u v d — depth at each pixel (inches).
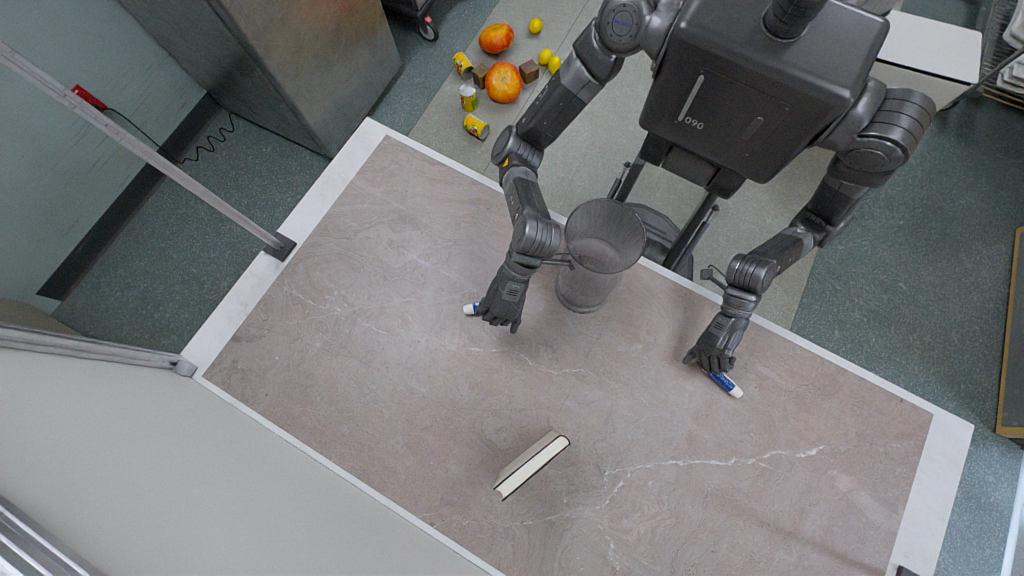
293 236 40.74
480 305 32.91
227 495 23.10
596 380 36.82
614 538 33.51
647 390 36.57
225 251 72.19
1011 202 73.91
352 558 24.14
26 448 17.96
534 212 28.59
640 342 37.69
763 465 34.90
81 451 19.77
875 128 23.85
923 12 85.38
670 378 36.83
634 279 39.28
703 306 38.55
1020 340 64.63
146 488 19.88
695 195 74.58
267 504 24.52
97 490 17.97
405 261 39.87
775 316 68.65
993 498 61.23
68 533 15.16
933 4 85.92
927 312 68.70
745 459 35.03
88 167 65.08
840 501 34.14
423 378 36.94
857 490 34.35
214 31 52.91
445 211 41.24
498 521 33.88
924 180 75.15
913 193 74.48
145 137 70.45
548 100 31.13
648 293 38.91
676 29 24.21
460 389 36.67
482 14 85.78
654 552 33.23
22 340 25.47
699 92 26.88
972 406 64.71
